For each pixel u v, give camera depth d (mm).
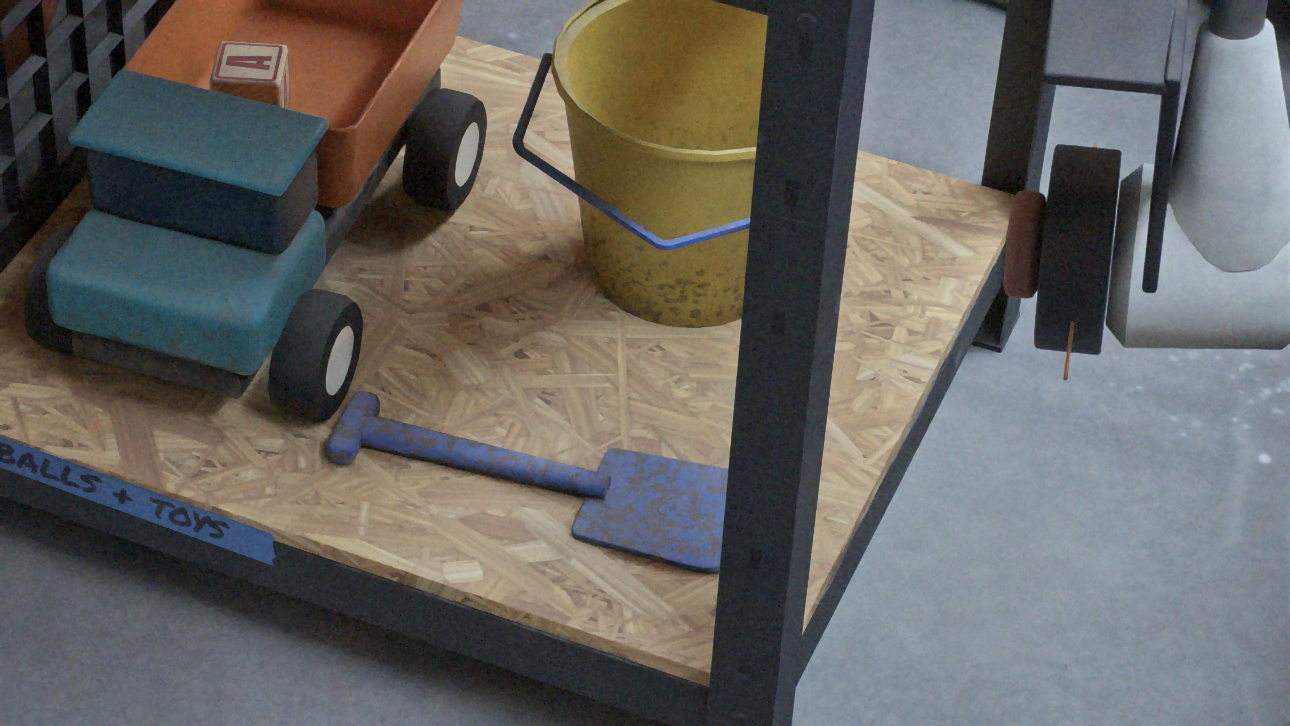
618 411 1728
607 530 1651
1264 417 1898
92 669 1701
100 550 1769
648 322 1785
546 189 1871
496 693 1702
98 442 1691
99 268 1646
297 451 1693
